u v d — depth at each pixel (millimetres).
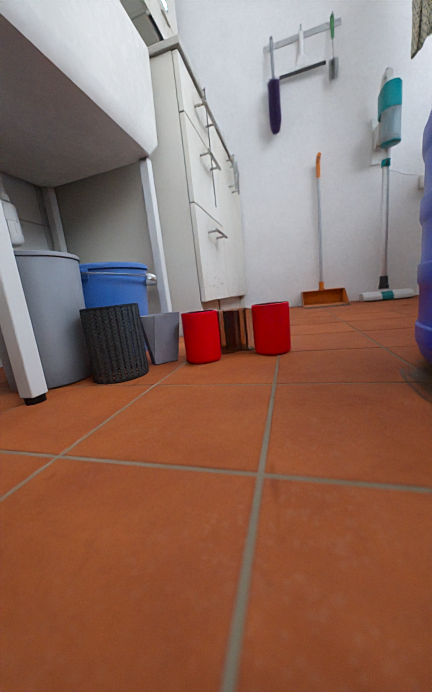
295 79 1538
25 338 416
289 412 303
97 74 557
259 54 1560
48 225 987
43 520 186
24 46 442
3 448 297
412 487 179
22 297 415
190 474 217
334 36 1449
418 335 367
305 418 285
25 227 899
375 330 704
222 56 1613
